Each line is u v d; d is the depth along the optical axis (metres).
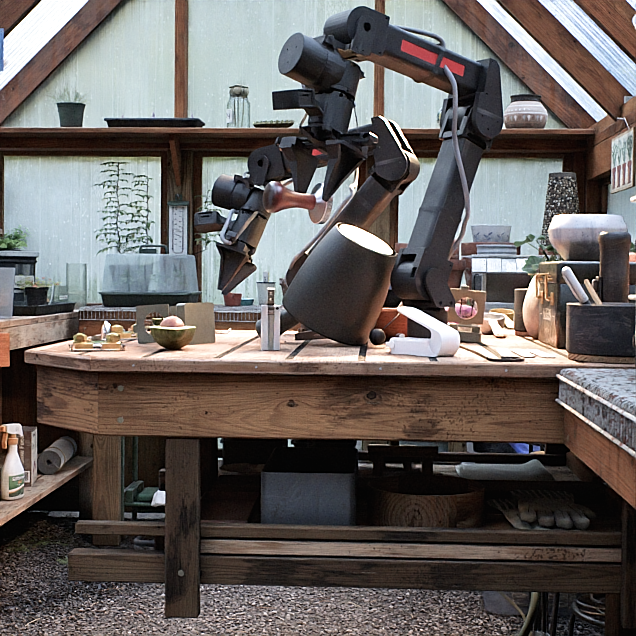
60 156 4.331
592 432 1.273
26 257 4.081
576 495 1.801
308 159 1.648
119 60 4.307
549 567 1.517
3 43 3.677
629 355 1.474
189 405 1.511
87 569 1.550
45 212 4.341
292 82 4.276
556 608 2.507
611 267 1.657
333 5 4.258
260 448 2.035
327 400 1.502
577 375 1.371
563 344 1.763
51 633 2.936
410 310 1.629
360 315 1.751
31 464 3.623
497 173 4.248
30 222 4.346
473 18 4.216
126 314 3.794
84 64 4.314
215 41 4.286
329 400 1.501
